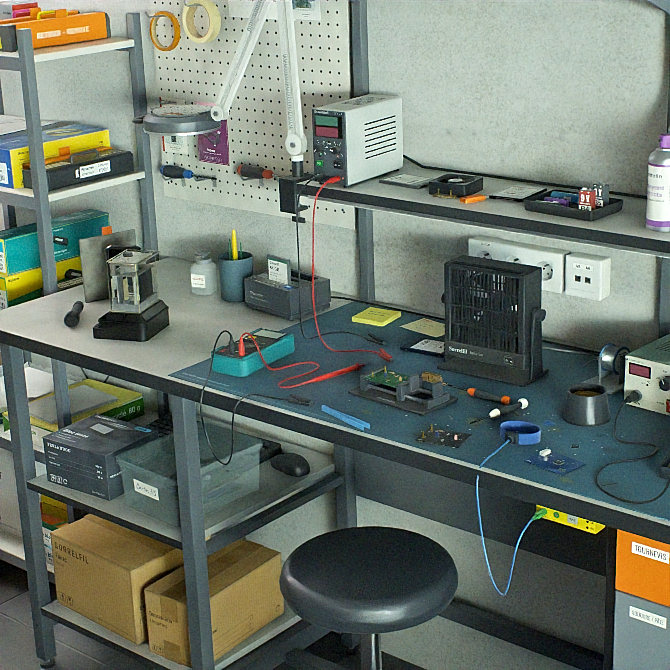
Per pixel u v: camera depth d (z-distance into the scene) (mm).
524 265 2598
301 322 2837
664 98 2558
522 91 2750
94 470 3135
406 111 2947
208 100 3289
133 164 3470
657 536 2073
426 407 2488
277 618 3272
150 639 3138
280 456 3260
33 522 3295
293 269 3145
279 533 3569
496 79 2782
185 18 3201
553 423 2426
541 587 3057
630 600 2169
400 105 2866
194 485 2876
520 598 3105
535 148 2766
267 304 3053
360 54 2947
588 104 2663
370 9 2937
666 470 2190
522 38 2718
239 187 3300
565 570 3001
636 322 2723
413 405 2507
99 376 3881
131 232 3216
